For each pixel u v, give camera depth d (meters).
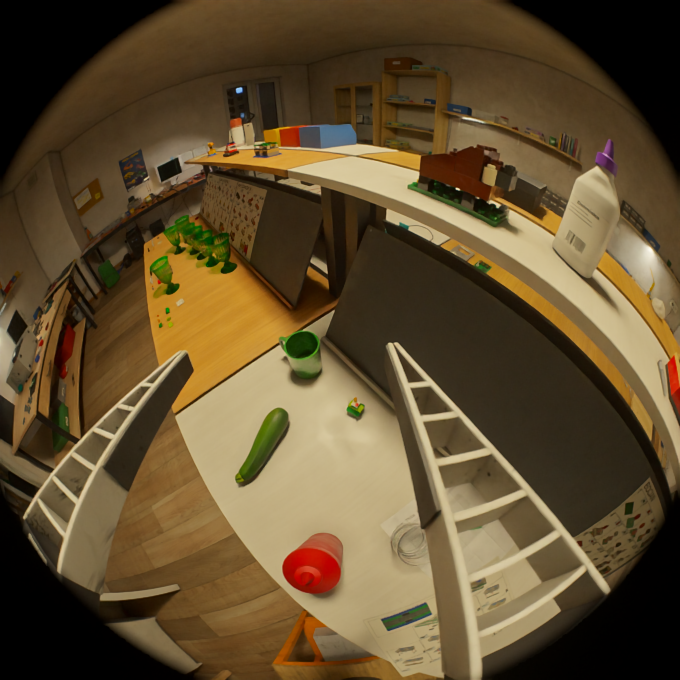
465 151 0.182
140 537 0.693
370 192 0.271
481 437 0.052
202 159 0.842
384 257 0.497
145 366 1.495
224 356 0.653
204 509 0.921
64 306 1.149
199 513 0.901
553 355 0.293
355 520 0.393
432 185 0.254
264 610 0.557
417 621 0.206
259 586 0.665
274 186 0.838
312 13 0.521
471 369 0.408
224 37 0.627
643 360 0.094
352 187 0.289
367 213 0.499
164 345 0.684
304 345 0.615
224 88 1.993
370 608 0.249
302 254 0.678
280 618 0.530
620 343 0.111
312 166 0.372
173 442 1.151
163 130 1.871
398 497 0.419
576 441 0.256
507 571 0.246
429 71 1.269
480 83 1.161
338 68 2.086
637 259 0.864
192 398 0.568
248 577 0.694
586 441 0.239
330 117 3.011
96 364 1.498
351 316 0.592
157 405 0.072
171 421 1.237
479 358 0.394
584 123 0.584
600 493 0.184
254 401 0.567
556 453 0.286
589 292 0.152
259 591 0.642
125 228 2.450
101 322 1.863
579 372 0.257
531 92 0.813
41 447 0.557
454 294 0.409
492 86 1.094
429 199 0.253
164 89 1.306
